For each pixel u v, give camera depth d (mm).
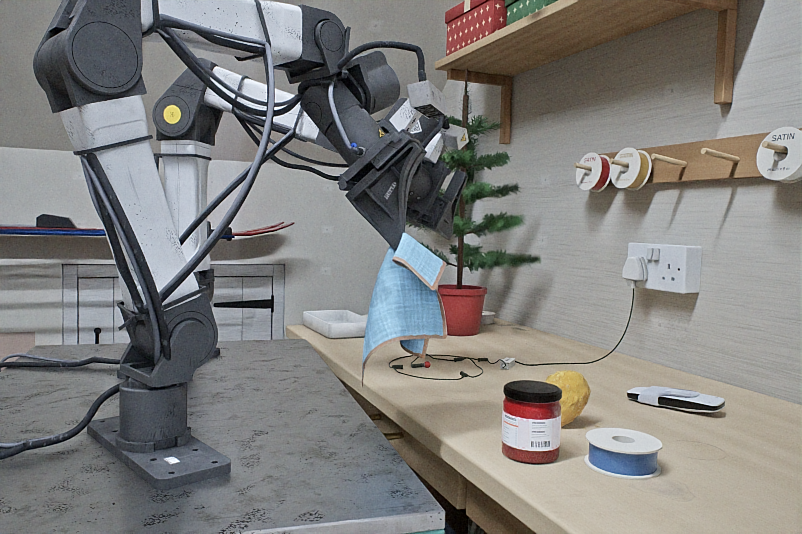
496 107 1822
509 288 1758
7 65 1712
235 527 485
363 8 1815
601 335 1414
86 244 2029
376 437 696
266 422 736
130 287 572
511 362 1181
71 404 783
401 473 598
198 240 975
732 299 1106
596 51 1431
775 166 964
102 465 596
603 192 1409
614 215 1377
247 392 859
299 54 693
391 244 753
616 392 1027
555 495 628
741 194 1090
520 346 1393
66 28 574
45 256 1988
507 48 1464
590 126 1449
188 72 928
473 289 1575
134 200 587
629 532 556
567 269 1525
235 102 653
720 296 1128
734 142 1081
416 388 1017
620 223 1360
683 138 1205
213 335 641
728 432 839
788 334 1011
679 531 560
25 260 1967
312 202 2300
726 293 1117
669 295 1235
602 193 1412
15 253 1956
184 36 614
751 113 1072
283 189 2257
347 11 1811
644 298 1296
